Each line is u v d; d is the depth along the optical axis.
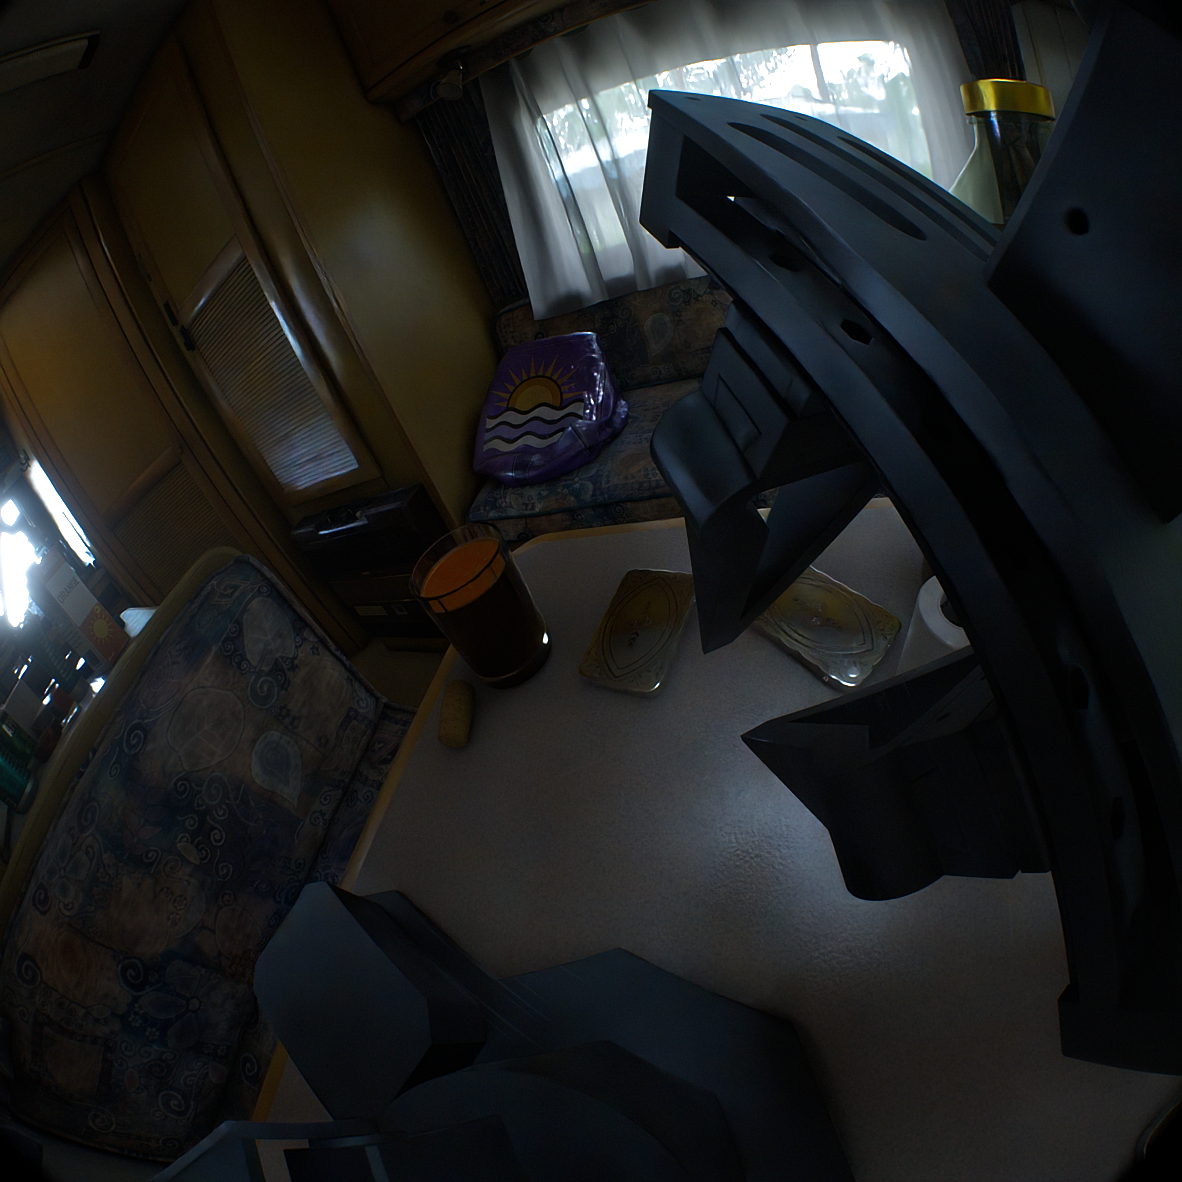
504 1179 0.054
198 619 0.449
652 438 0.076
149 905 0.280
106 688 0.363
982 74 0.423
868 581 0.268
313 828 0.540
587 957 0.165
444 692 0.304
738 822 0.198
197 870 0.355
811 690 0.233
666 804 0.218
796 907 0.158
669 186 0.058
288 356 0.874
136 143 0.465
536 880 0.209
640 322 1.134
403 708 0.716
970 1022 0.084
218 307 0.804
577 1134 0.069
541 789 0.249
